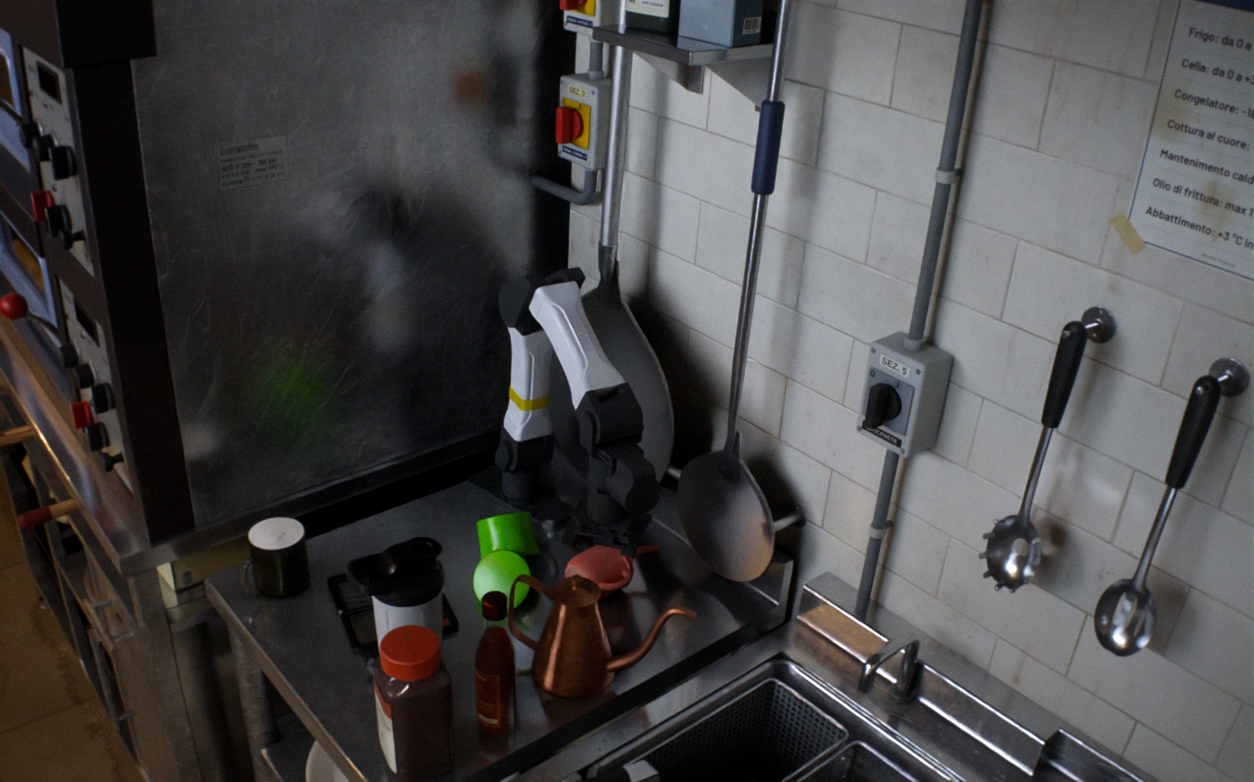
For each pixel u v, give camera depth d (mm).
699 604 1645
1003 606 1373
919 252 1329
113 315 1454
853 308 1434
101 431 1680
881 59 1293
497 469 1927
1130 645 1166
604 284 1687
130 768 2368
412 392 1852
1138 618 1161
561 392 1871
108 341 1483
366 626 1538
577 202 1762
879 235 1369
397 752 1276
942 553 1429
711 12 1335
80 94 1311
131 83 1348
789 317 1527
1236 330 1054
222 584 1616
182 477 1623
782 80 1328
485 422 1989
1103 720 1297
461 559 1710
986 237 1251
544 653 1455
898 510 1468
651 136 1641
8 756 2359
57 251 1609
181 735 1791
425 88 1637
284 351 1657
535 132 1805
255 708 1724
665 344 1749
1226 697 1161
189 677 1809
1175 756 1229
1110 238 1133
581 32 1604
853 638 1520
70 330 1711
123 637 1793
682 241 1653
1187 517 1147
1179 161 1051
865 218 1379
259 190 1527
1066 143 1142
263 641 1512
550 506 1835
